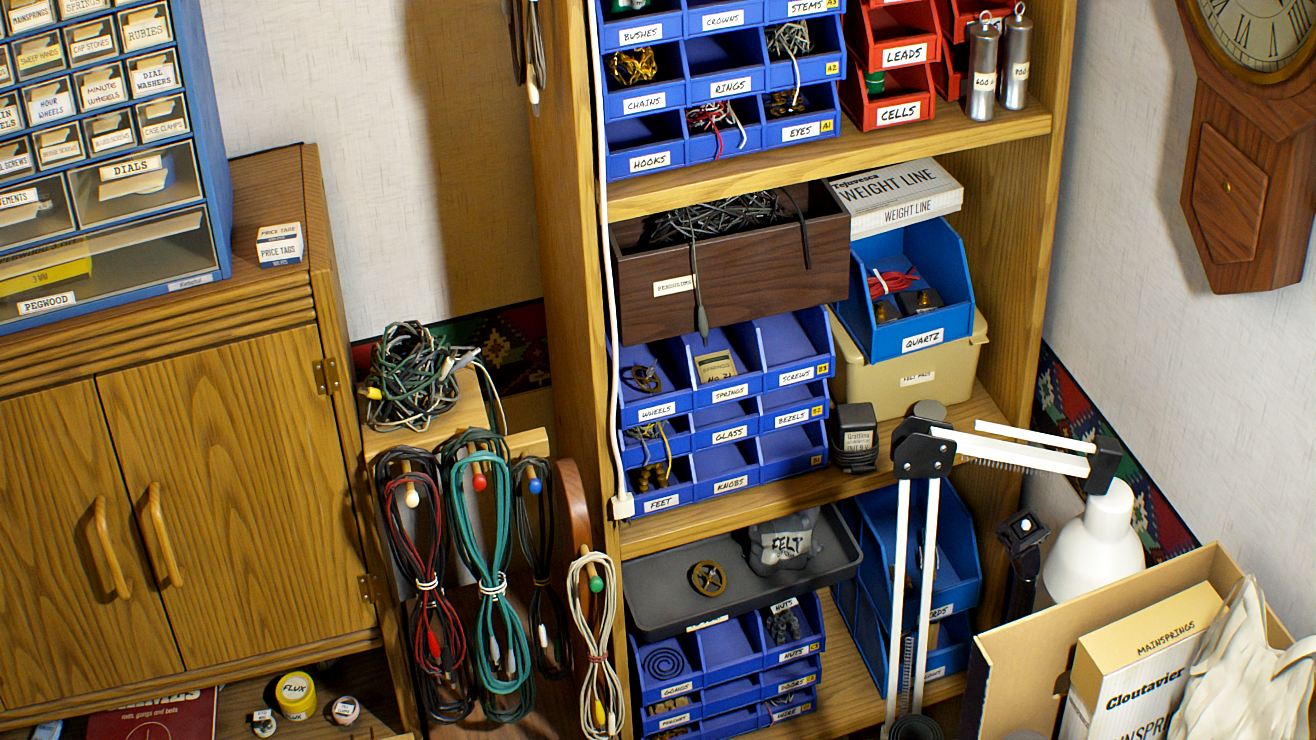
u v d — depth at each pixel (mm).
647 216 1550
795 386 1628
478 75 1555
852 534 1789
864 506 1954
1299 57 945
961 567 1856
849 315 1633
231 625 1454
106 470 1305
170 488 1341
